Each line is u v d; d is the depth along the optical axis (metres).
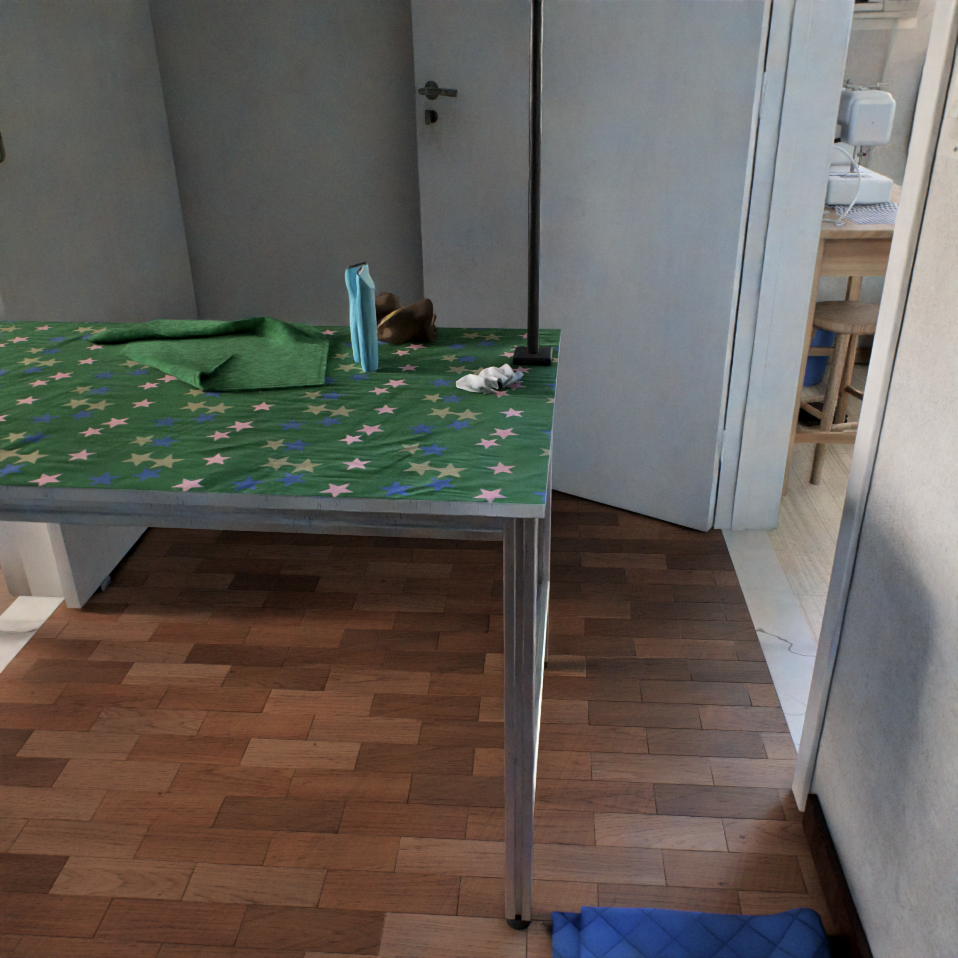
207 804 1.535
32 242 1.833
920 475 1.065
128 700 1.781
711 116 1.929
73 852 1.448
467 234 2.398
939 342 1.020
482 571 2.189
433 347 1.491
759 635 1.936
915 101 3.087
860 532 1.264
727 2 1.827
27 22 1.802
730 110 1.902
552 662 1.866
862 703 1.245
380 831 1.476
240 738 1.679
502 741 1.660
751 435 2.222
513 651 1.089
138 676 1.848
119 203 2.200
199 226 2.659
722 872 1.392
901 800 1.104
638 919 1.295
